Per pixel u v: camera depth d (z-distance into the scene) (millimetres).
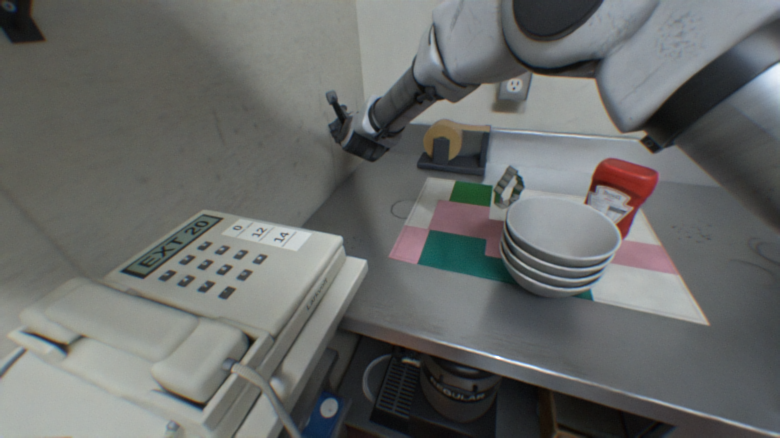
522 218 479
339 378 1060
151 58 338
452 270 517
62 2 265
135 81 327
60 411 225
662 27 150
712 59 141
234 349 203
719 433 337
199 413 180
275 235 325
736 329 412
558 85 718
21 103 251
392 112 399
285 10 525
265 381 197
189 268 288
